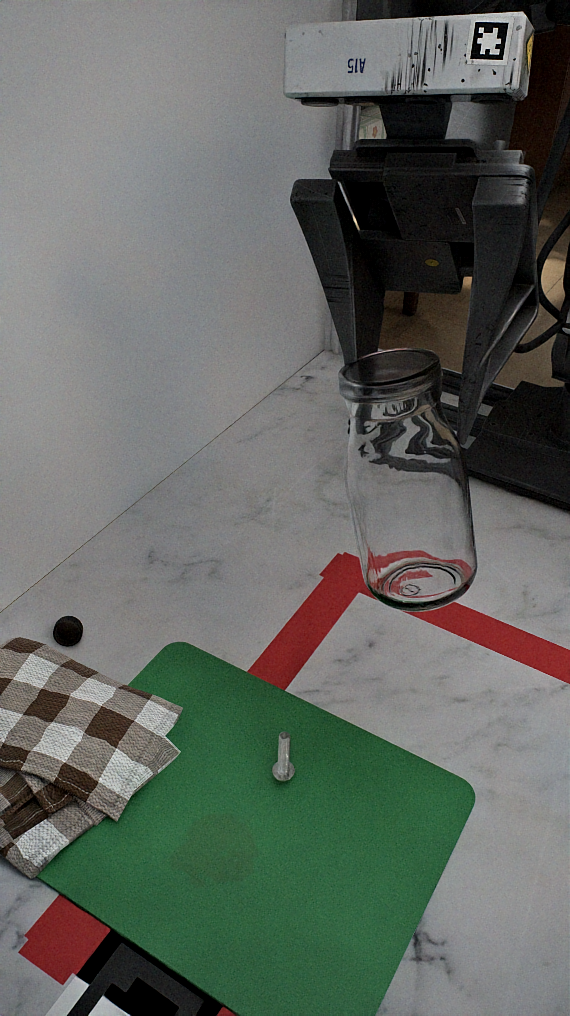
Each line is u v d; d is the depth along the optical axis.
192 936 0.506
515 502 0.851
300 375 1.043
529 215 0.339
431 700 0.653
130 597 0.735
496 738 0.627
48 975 0.491
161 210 0.718
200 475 0.876
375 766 0.601
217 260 0.816
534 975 0.496
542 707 0.650
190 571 0.762
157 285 0.749
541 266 0.716
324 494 0.855
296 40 0.317
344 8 0.851
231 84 0.741
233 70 0.737
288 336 0.997
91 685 0.623
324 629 0.709
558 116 3.577
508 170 0.326
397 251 0.401
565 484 0.833
